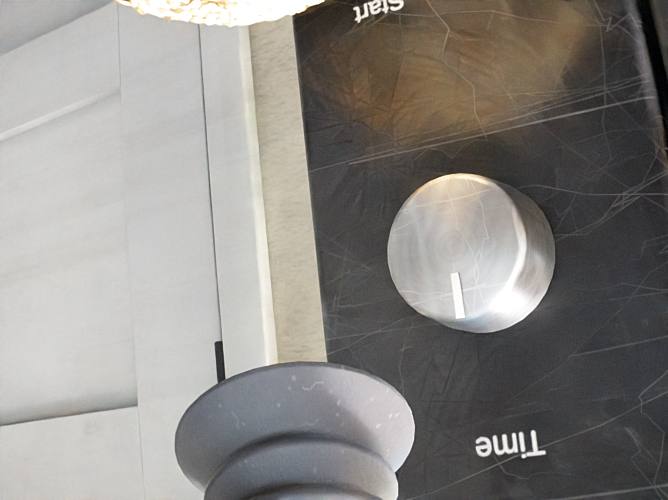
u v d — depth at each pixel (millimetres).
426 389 268
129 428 898
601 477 239
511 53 269
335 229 291
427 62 283
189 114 915
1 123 1063
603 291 246
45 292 1003
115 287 951
